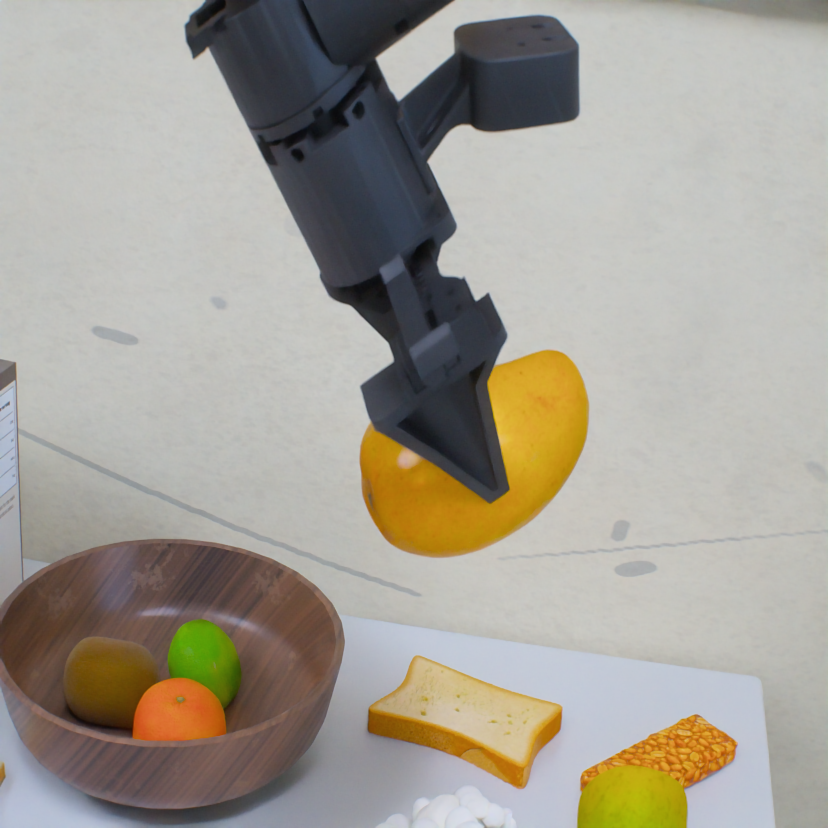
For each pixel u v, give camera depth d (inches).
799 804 44.87
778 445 41.86
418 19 22.45
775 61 38.95
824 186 39.63
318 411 43.93
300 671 40.00
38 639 39.39
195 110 42.04
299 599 40.57
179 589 42.01
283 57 21.87
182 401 44.58
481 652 43.95
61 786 36.64
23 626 38.74
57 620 40.14
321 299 42.97
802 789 44.71
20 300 44.59
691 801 38.01
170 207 42.97
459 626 45.08
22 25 42.18
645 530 43.24
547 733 39.85
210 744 33.67
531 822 36.93
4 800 35.87
